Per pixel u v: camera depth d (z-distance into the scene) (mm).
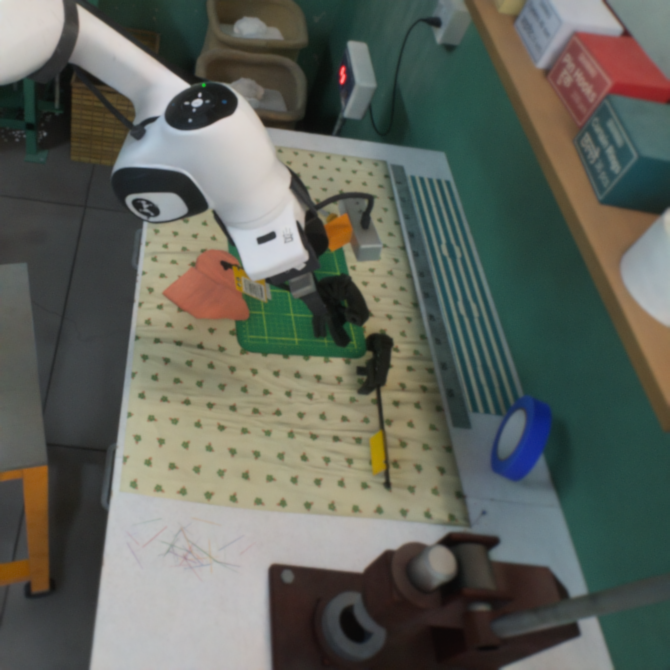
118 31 718
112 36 710
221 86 653
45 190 2486
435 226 1352
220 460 970
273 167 679
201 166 654
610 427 914
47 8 641
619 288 704
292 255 678
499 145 1296
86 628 1561
